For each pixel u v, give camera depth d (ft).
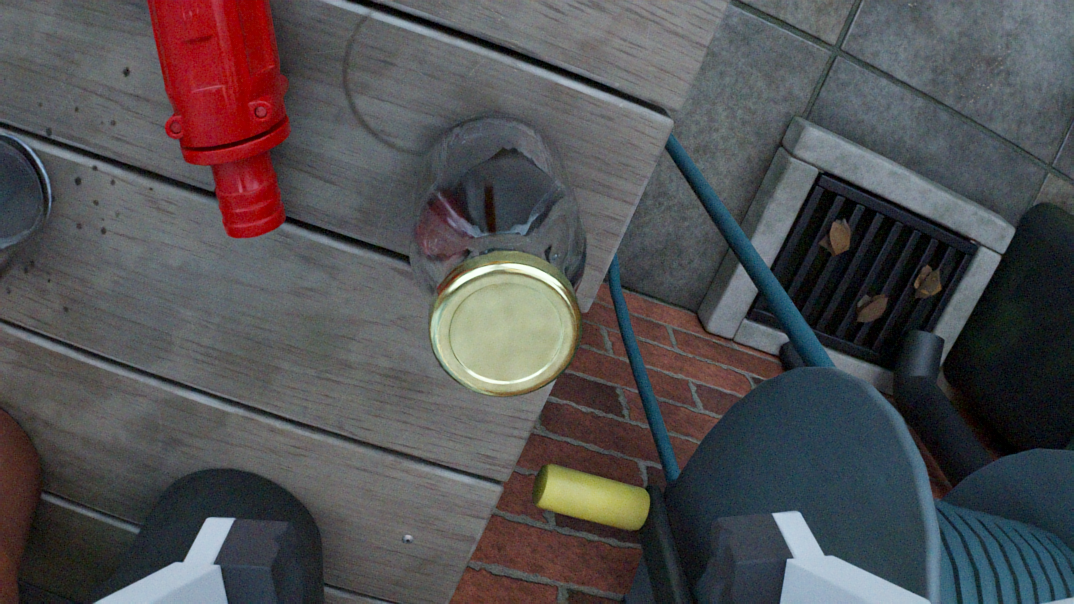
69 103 1.216
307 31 1.209
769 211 4.236
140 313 1.373
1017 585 1.359
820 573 0.428
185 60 1.059
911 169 4.405
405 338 1.426
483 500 1.574
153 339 1.395
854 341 4.593
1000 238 4.387
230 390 1.445
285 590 0.477
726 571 0.463
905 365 4.349
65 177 1.264
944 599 1.273
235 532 0.467
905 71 4.177
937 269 4.393
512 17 1.224
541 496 1.656
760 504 1.549
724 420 1.786
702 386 3.961
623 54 1.257
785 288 4.464
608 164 1.327
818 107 4.234
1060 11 4.061
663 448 2.893
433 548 1.615
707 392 3.928
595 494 1.673
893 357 4.657
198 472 1.496
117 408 1.446
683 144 4.274
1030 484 1.715
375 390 1.463
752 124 4.252
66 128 1.232
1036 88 4.245
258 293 1.374
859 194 4.233
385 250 1.386
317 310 1.394
